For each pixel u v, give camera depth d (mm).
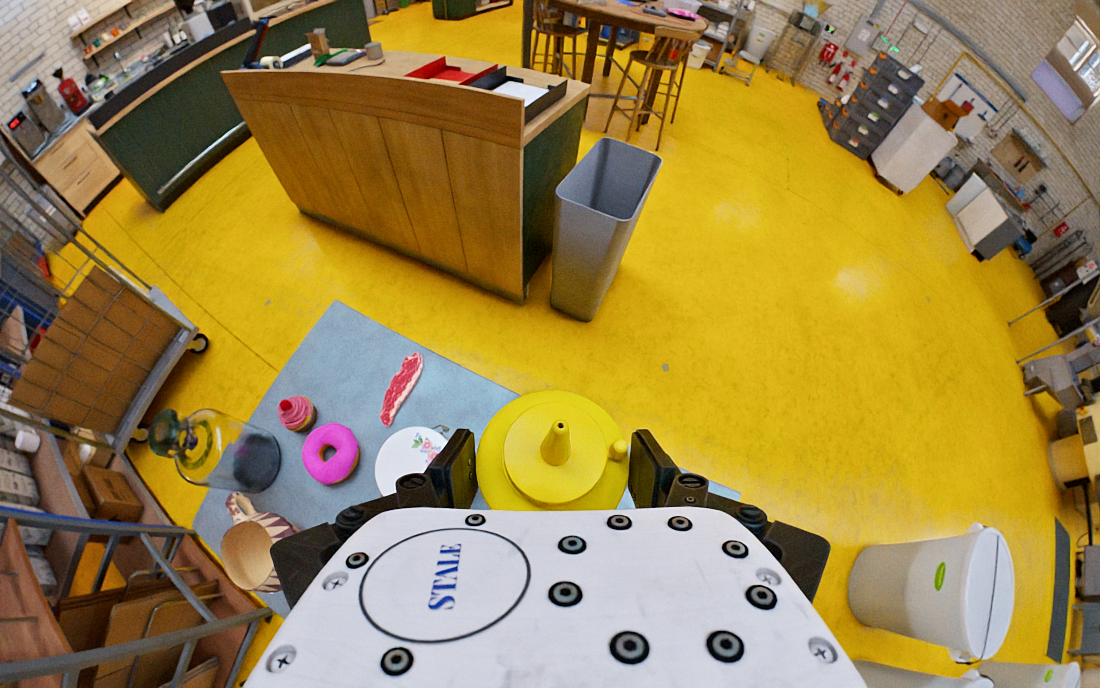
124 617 384
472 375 583
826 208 2575
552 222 1502
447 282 1674
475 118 835
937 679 620
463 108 816
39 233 1194
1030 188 3282
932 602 754
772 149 2913
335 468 448
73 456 717
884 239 2588
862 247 2416
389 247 1719
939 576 780
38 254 1059
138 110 1097
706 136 2756
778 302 1919
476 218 1222
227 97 1737
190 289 1447
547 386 1502
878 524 1368
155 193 1544
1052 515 1472
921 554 934
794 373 1707
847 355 1829
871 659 1039
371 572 50
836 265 2209
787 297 1952
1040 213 3404
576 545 62
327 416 513
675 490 100
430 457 351
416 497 91
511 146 884
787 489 1416
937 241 2960
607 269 1271
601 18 1571
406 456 347
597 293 1425
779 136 3132
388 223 1488
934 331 2136
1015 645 957
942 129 2256
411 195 1242
